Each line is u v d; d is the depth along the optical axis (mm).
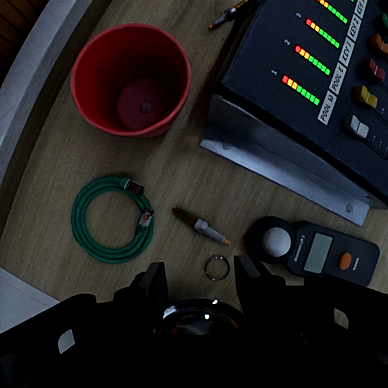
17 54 220
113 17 303
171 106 298
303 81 211
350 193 300
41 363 62
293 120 212
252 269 110
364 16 219
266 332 53
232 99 216
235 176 308
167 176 307
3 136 221
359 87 215
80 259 309
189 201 308
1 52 215
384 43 215
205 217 308
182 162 307
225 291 310
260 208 308
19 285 308
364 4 217
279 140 247
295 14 202
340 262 281
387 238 310
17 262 309
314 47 209
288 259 285
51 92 288
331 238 284
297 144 234
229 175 308
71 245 309
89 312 85
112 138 306
